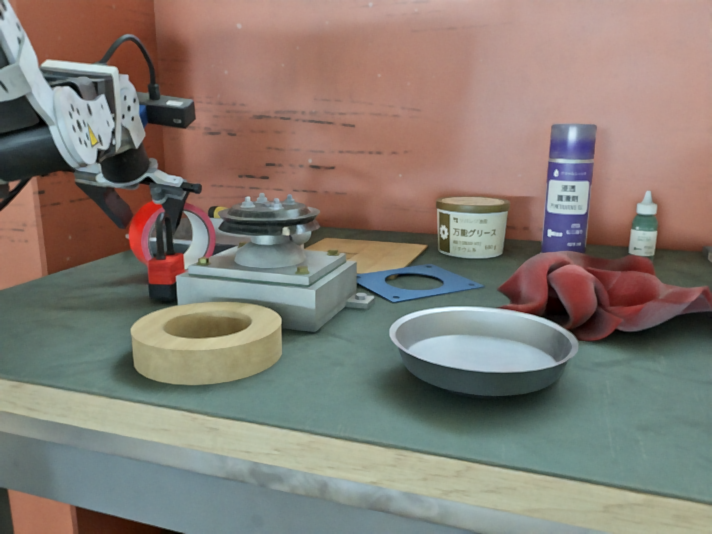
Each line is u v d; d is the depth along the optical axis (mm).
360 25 1114
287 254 670
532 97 1049
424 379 482
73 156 452
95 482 587
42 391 512
